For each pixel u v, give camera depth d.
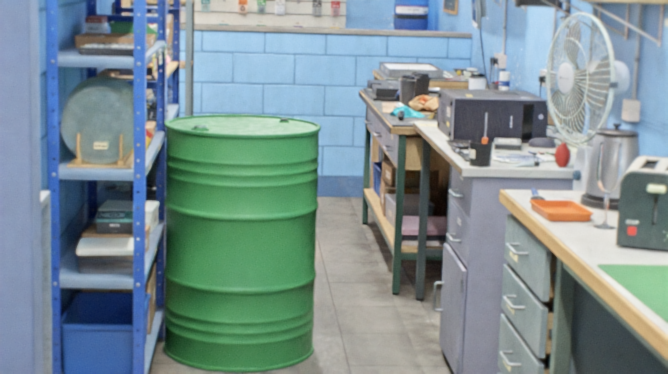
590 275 2.549
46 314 2.526
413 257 5.478
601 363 3.022
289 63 7.654
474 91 4.983
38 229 1.880
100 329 3.840
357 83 7.708
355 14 9.245
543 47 5.826
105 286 3.756
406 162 5.429
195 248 4.346
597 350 3.015
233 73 7.643
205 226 4.311
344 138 7.770
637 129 4.395
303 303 4.492
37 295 1.883
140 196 3.709
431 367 4.516
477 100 4.679
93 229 4.063
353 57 7.677
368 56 7.683
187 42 6.233
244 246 4.304
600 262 2.626
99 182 5.161
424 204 5.338
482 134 4.704
